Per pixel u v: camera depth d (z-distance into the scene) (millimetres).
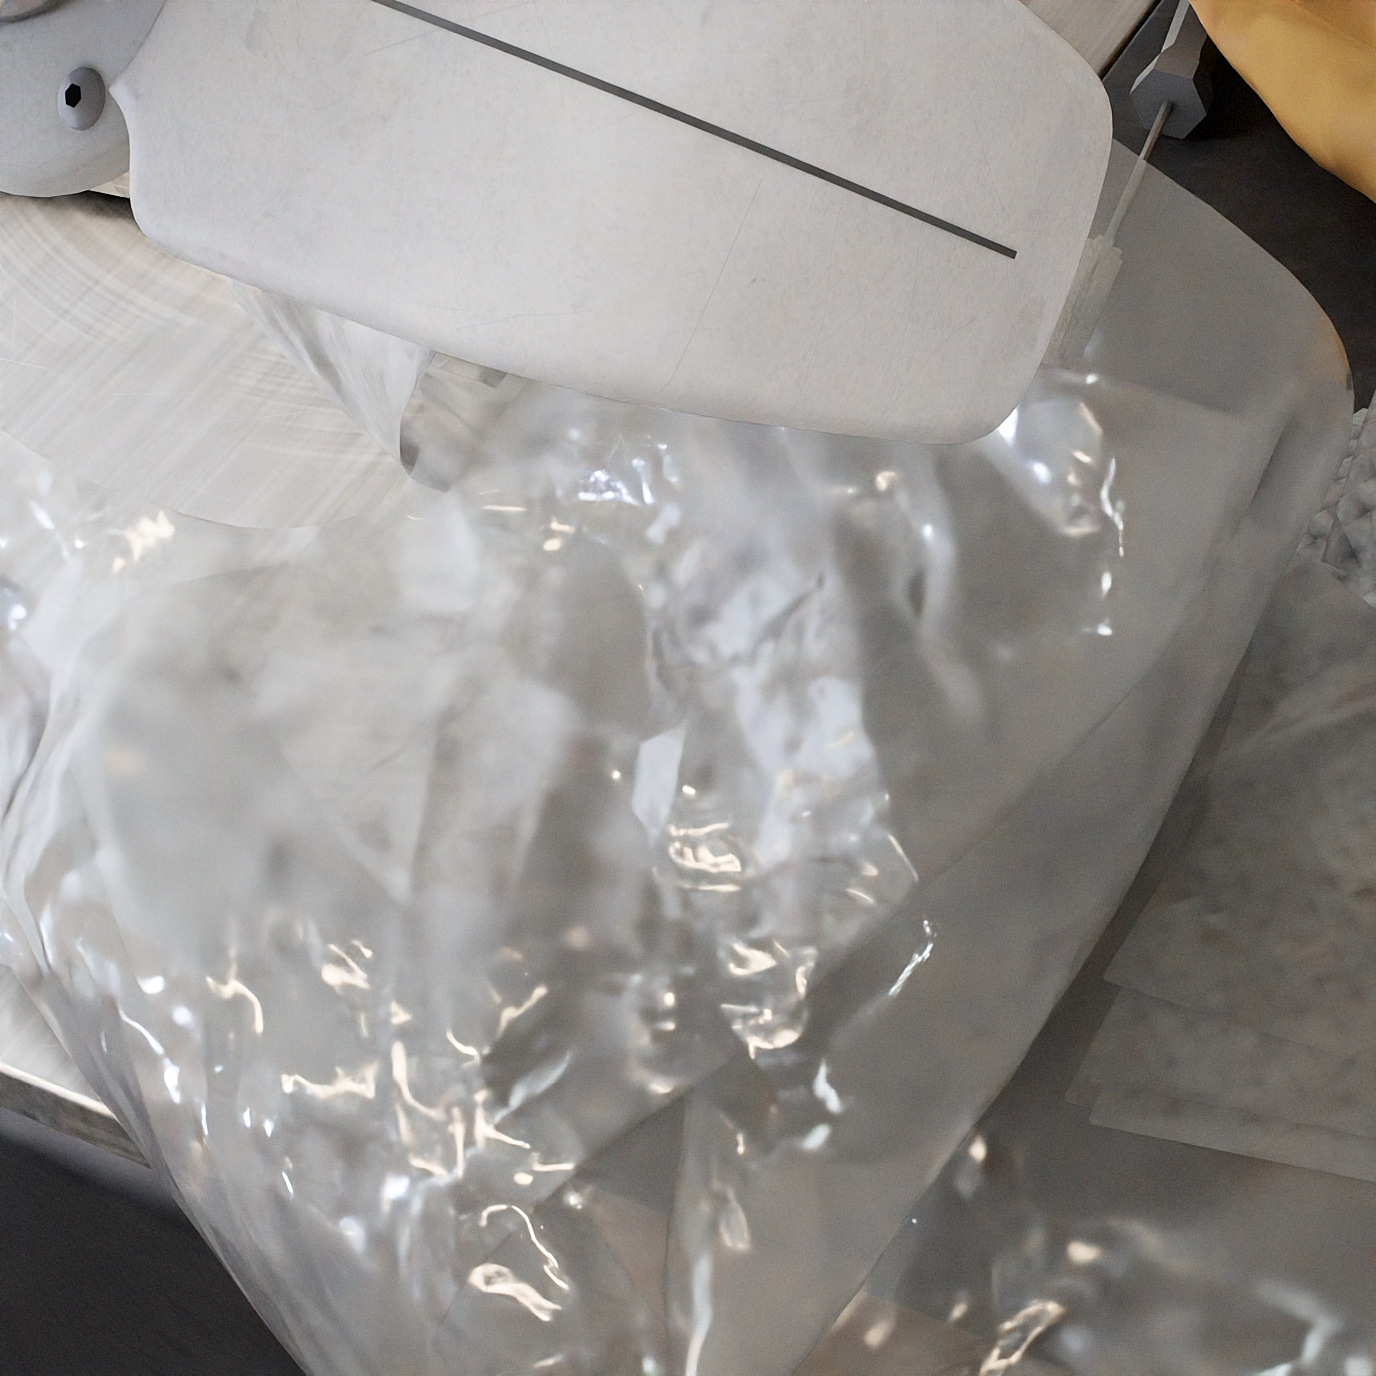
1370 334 511
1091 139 285
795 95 250
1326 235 535
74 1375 532
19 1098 461
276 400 576
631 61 245
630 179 247
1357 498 445
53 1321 519
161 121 269
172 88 269
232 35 265
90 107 284
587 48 246
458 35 251
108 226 638
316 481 553
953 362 279
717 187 249
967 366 281
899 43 256
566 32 246
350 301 258
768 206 252
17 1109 464
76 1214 480
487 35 250
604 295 249
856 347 267
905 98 259
